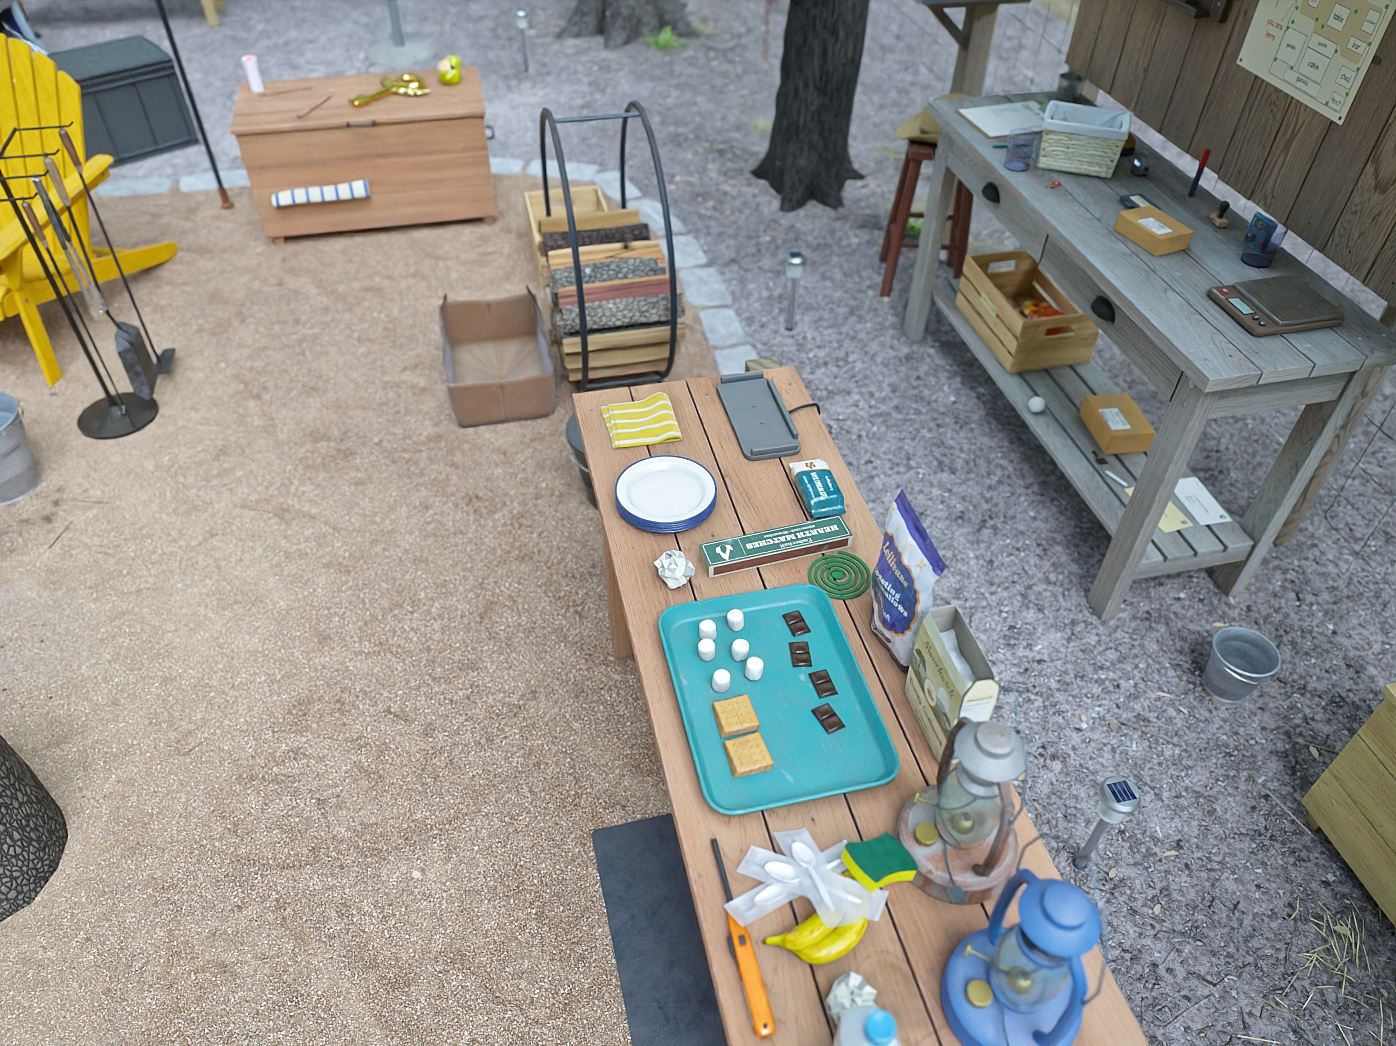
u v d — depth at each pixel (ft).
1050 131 9.467
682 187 15.657
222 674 8.833
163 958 7.061
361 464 10.870
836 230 14.768
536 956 7.106
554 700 8.684
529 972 7.026
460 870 7.559
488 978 6.993
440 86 14.048
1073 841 7.803
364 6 21.588
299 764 8.195
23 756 8.213
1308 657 9.144
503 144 16.725
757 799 4.992
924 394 11.920
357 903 7.365
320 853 7.642
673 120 17.522
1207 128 9.392
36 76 11.721
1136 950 7.200
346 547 9.970
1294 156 8.462
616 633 8.729
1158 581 9.797
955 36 12.385
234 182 15.549
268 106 13.468
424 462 10.908
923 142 12.312
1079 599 9.613
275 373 12.035
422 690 8.740
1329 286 8.228
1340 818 7.513
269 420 11.391
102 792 7.987
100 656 8.957
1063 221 8.964
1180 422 7.863
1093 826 7.898
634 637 5.729
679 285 13.599
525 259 14.037
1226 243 8.743
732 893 4.646
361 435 11.222
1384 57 7.513
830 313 13.158
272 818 7.845
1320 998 6.979
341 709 8.586
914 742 5.252
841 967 4.413
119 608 9.361
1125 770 8.266
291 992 6.908
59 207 11.357
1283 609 9.558
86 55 15.574
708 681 5.508
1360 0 7.628
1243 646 8.811
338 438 11.179
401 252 14.127
